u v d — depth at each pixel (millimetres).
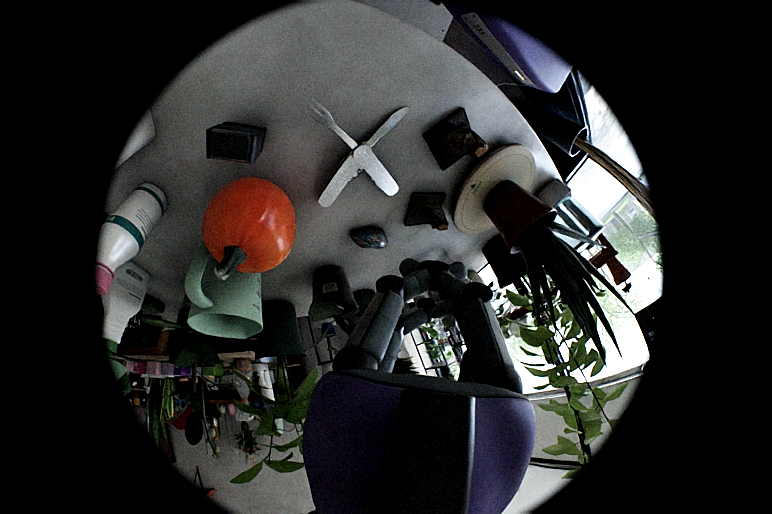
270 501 629
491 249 529
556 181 313
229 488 546
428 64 105
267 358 410
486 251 556
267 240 145
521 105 568
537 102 507
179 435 638
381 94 132
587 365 224
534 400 984
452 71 112
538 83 110
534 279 201
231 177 151
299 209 236
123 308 101
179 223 153
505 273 474
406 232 368
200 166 118
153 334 243
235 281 189
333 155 184
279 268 331
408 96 139
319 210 251
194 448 648
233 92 78
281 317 408
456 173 260
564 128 401
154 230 131
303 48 70
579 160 572
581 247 271
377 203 277
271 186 151
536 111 500
